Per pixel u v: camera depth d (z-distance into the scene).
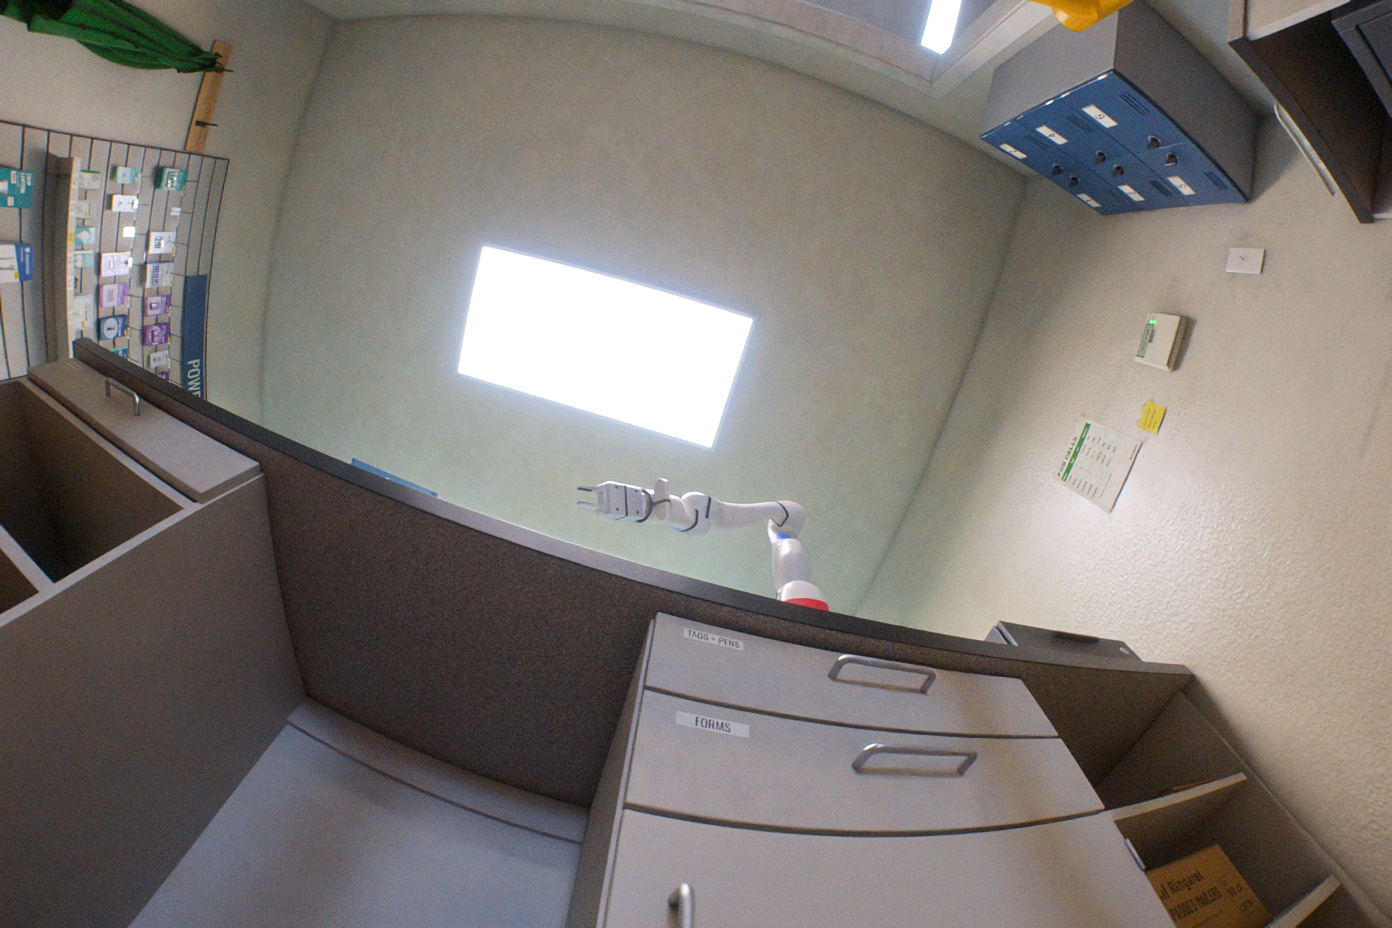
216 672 0.405
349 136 1.638
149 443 0.387
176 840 0.262
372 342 1.963
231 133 1.197
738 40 1.478
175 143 0.935
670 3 1.276
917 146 1.695
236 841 0.338
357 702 0.626
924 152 1.702
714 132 1.703
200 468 0.411
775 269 1.878
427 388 2.035
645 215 1.812
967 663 0.572
